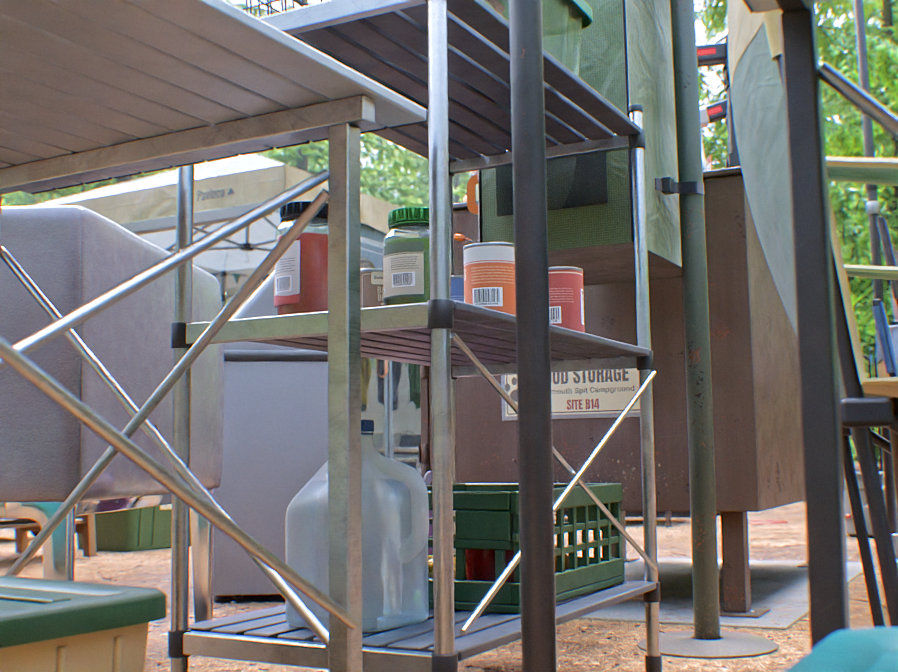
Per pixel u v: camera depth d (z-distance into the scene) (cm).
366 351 168.7
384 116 116.6
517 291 102.4
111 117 115.1
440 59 123.7
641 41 206.6
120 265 169.5
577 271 169.0
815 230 76.3
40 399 154.4
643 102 205.4
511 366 194.7
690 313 207.8
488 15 135.6
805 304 76.2
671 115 220.8
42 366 154.8
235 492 274.7
